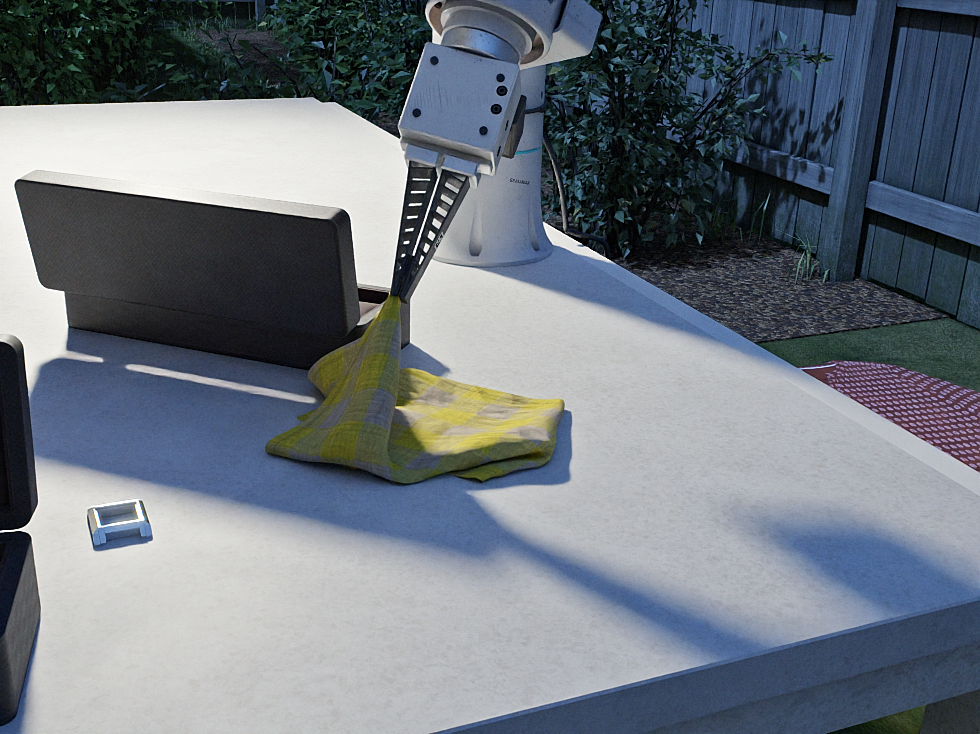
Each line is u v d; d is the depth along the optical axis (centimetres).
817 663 62.2
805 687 62.6
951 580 67.4
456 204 82.5
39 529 69.5
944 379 313.8
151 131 191.3
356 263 123.8
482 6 81.9
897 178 377.4
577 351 100.9
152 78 800.8
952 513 75.2
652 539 70.8
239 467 78.0
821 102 407.9
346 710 54.7
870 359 326.5
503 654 59.3
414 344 101.3
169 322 98.1
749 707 62.9
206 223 88.6
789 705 64.1
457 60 82.4
